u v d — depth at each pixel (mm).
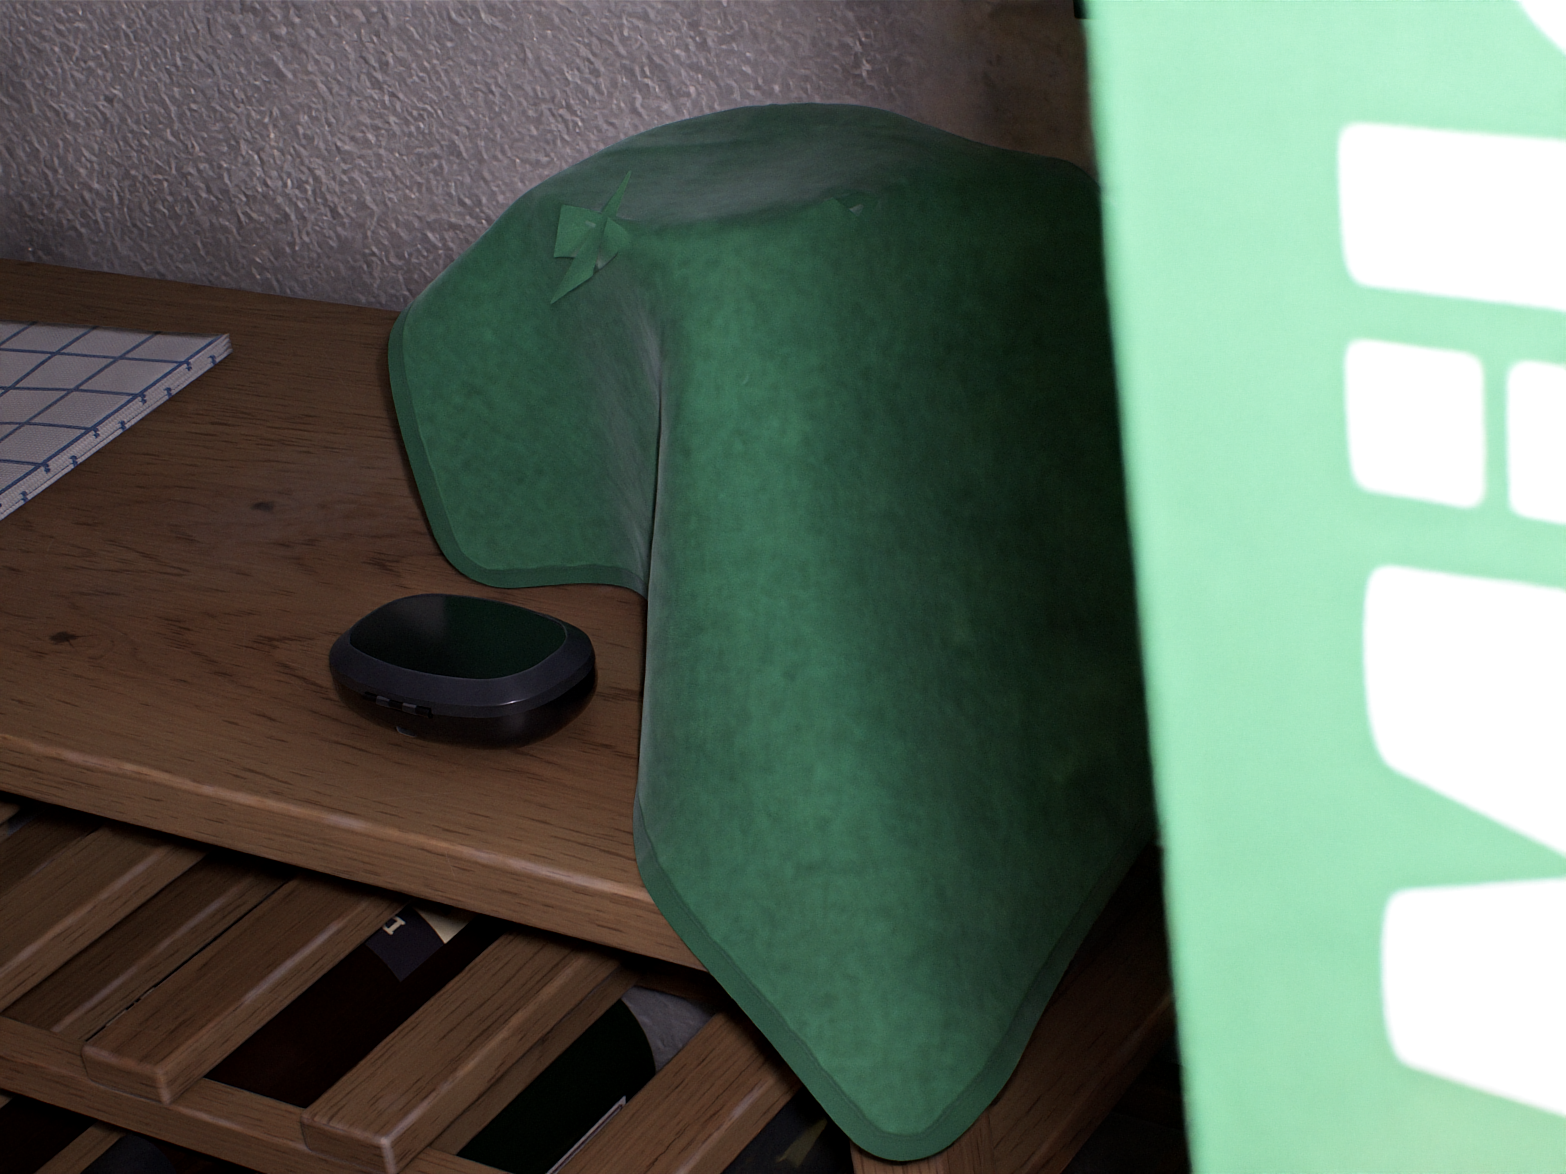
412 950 1198
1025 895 818
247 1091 1041
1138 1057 976
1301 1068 190
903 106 1064
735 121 912
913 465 844
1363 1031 186
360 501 1067
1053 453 884
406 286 1230
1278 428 169
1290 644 175
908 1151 781
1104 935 1025
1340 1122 190
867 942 782
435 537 962
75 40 1270
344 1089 1006
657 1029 1369
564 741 899
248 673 964
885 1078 780
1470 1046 181
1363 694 174
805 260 834
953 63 1044
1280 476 170
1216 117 162
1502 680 168
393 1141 982
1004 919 809
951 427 857
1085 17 988
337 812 881
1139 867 1109
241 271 1280
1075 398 885
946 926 791
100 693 966
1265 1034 190
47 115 1299
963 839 807
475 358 916
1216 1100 196
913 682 818
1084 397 886
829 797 795
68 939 1124
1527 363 158
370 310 1226
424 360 924
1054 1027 983
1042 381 879
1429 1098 185
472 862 853
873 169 860
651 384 866
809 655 805
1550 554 162
